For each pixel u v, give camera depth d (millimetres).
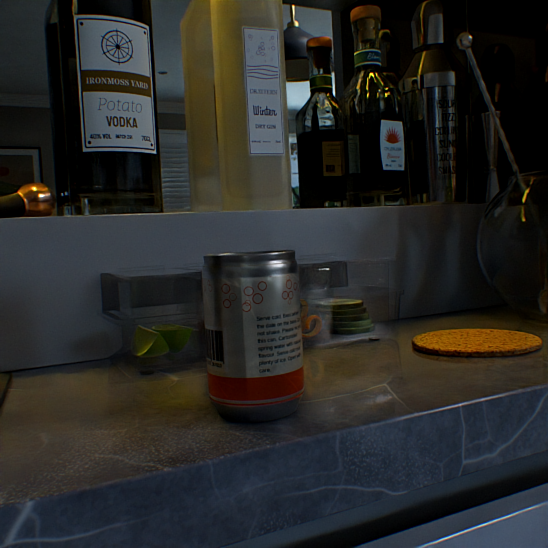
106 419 329
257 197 585
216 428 303
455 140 693
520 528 346
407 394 347
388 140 653
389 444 303
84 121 521
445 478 320
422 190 706
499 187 722
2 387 397
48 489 237
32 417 340
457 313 661
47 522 231
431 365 417
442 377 382
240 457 267
